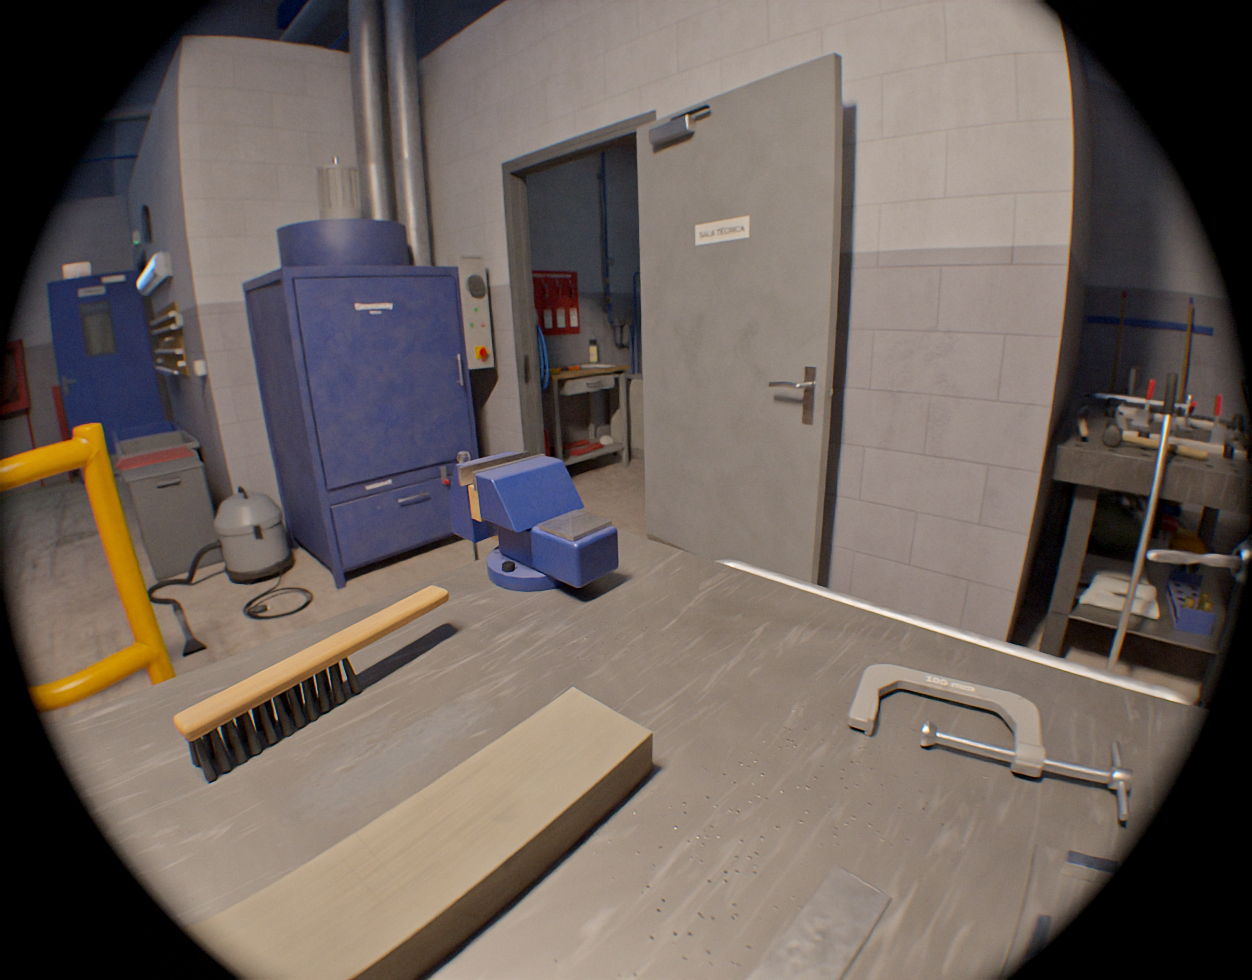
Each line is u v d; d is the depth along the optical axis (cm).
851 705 49.6
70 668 194.8
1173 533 215.2
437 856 31.9
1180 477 140.1
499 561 77.4
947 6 136.4
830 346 170.6
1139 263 310.4
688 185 201.2
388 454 274.9
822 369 172.8
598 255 465.9
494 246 303.8
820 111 153.4
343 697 51.7
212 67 240.7
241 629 232.1
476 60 278.8
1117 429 159.2
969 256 153.3
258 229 278.7
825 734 46.3
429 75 310.3
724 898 32.6
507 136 276.0
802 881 33.3
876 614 64.5
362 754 45.3
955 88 142.9
